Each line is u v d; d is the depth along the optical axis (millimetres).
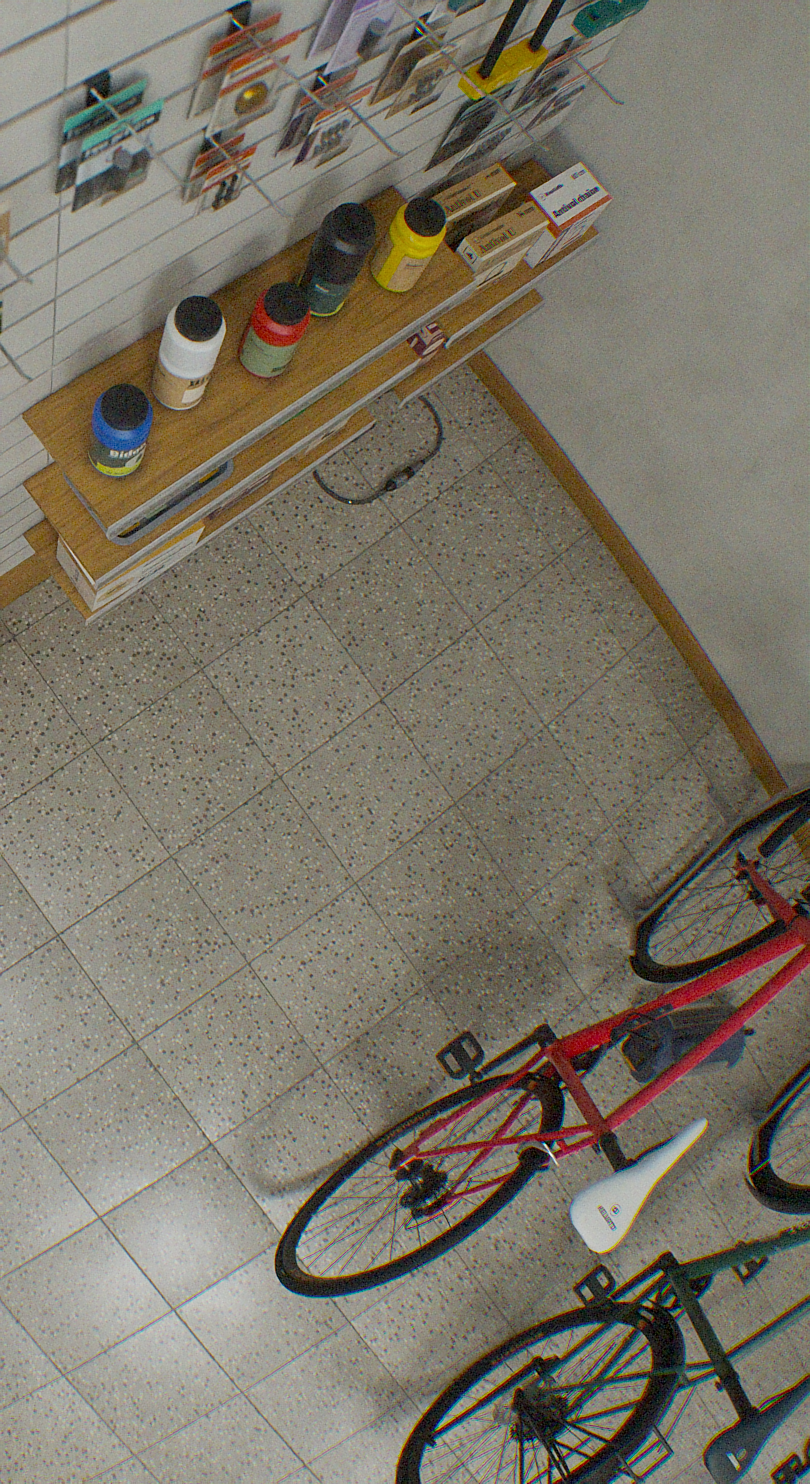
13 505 2007
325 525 2725
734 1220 2297
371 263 1657
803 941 1750
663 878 2513
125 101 1002
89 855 2571
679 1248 2292
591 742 2594
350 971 2497
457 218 1807
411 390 2257
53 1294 2345
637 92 1738
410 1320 2295
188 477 1611
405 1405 2239
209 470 1640
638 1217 2321
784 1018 2414
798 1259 2252
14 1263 2364
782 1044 2399
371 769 2597
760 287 1751
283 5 1020
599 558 2693
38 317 1366
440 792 2580
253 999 2490
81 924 2537
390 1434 2221
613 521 2620
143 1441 2246
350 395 1938
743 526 2169
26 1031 2487
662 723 2598
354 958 2503
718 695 2560
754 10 1379
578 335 2346
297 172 1434
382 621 2671
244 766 2606
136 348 1640
